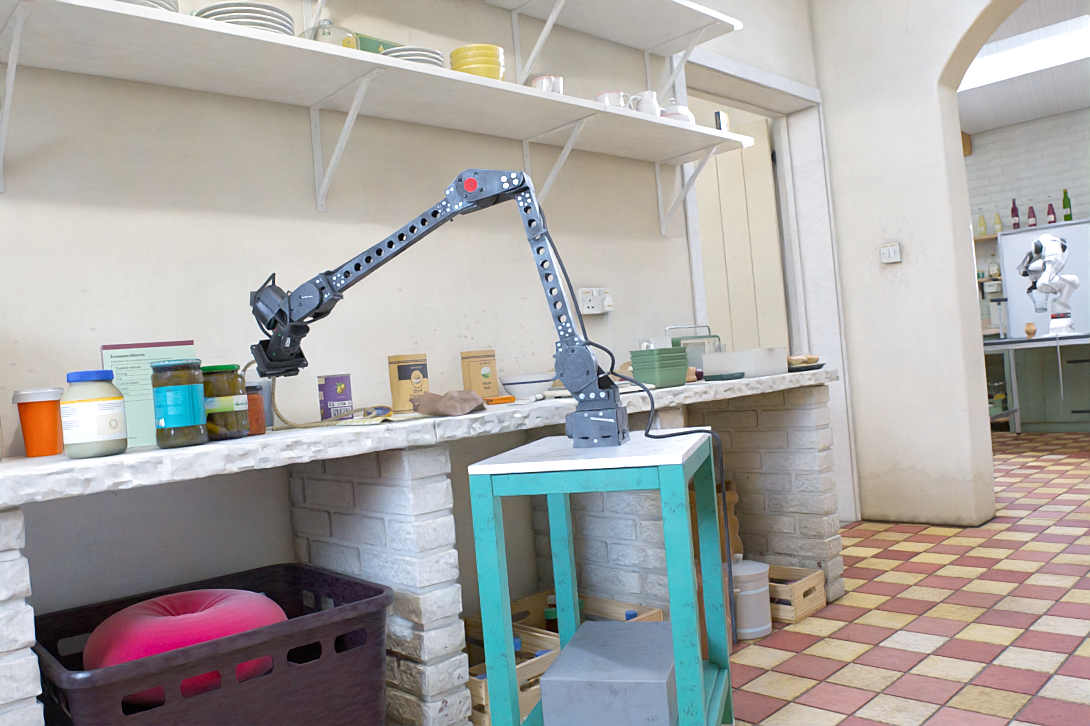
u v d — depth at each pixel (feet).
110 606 5.434
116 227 5.979
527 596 7.988
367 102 7.133
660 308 10.164
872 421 12.992
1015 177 23.532
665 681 4.622
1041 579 9.166
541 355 8.772
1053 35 18.294
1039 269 19.576
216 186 6.512
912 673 6.984
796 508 9.355
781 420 9.431
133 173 6.082
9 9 4.773
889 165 12.557
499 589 4.625
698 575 7.818
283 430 5.921
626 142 9.218
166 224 6.228
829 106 13.189
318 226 7.103
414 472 5.542
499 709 4.637
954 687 6.595
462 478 7.962
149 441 5.343
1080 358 20.924
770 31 12.413
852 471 13.208
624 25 9.434
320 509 6.444
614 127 8.584
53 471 3.986
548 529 8.352
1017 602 8.489
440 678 5.565
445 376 7.912
